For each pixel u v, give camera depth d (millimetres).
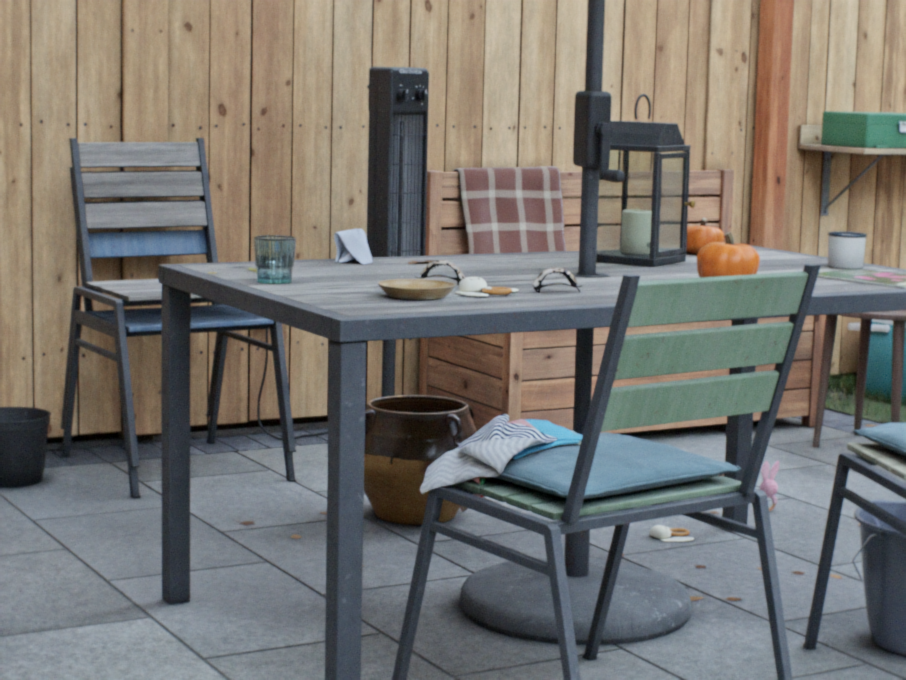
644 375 2865
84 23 5264
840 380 6837
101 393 5453
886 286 3754
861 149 6335
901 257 6976
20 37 5176
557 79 6092
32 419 5072
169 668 3480
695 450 5645
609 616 3712
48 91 5240
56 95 5254
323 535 4507
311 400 5805
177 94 5436
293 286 3498
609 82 6196
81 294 5097
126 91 5338
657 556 4386
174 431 3840
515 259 4108
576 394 3854
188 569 3901
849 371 6927
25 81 5202
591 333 3833
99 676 3423
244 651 3595
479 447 3095
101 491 4908
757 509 3171
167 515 3870
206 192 5394
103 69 5312
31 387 5341
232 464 5284
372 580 4121
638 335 2827
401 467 4538
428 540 3197
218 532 4509
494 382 5533
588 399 3853
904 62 6843
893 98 6841
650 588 3891
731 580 4191
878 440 3452
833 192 6759
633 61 6230
